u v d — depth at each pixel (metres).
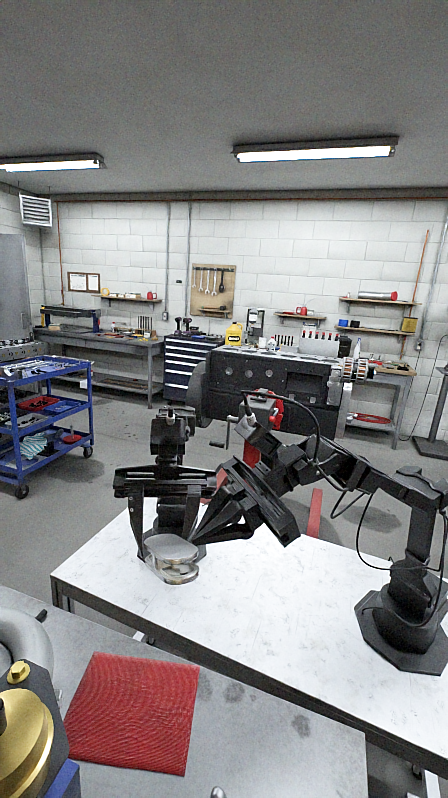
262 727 0.525
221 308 4.383
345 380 1.686
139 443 3.474
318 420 1.953
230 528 0.442
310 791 0.461
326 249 3.958
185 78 1.980
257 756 0.492
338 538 2.300
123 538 1.071
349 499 2.760
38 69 1.994
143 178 3.883
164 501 0.994
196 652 0.781
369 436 4.080
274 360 1.979
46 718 0.245
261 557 1.034
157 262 4.643
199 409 2.096
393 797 1.112
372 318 3.984
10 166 3.531
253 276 4.291
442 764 0.611
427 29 1.505
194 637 0.782
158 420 0.461
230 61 1.806
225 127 2.537
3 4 1.535
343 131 2.470
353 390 4.250
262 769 0.479
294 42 1.639
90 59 1.871
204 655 0.774
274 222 4.061
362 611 0.852
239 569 0.983
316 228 3.938
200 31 1.611
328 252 3.961
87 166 3.355
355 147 2.586
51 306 4.782
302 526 2.394
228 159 3.147
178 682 0.576
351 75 1.849
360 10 1.432
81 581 0.907
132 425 3.907
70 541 2.104
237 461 0.506
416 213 3.606
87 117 2.535
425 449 3.700
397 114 2.198
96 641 0.633
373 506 2.688
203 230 4.346
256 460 1.732
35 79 2.097
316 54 1.709
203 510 1.235
